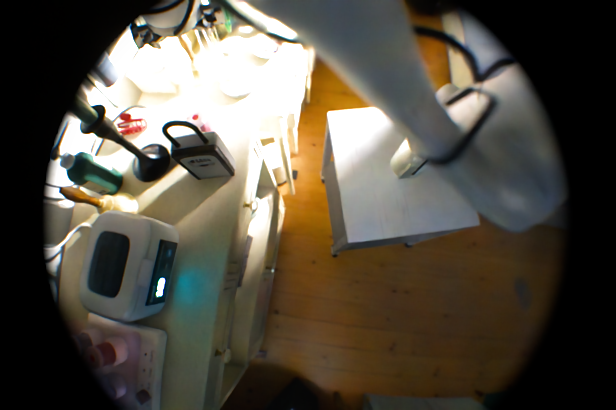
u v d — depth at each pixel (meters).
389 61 0.103
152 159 0.469
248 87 0.603
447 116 0.123
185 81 0.633
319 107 1.470
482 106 0.132
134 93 0.624
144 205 0.474
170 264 0.418
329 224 1.317
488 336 1.179
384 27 0.095
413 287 1.242
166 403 0.394
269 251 1.006
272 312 1.225
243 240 0.591
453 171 0.128
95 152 0.497
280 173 1.221
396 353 1.175
